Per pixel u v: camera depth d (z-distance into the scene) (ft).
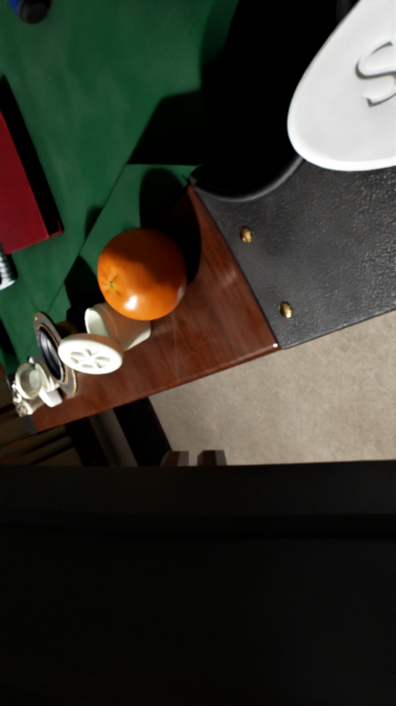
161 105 0.872
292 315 0.629
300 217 0.533
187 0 0.663
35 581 0.179
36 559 0.197
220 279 0.783
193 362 1.004
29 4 1.015
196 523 0.194
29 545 0.212
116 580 0.170
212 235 0.749
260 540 0.175
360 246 0.462
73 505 0.234
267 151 0.822
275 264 0.621
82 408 2.109
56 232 1.802
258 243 0.637
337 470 0.208
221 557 0.170
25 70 1.382
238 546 0.175
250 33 0.885
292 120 0.380
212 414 5.623
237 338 0.806
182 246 0.854
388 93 0.312
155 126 0.930
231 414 5.172
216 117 0.761
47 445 10.685
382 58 0.305
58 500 0.244
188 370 1.041
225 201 0.660
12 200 1.954
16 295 3.022
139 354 1.275
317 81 0.348
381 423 2.963
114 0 0.824
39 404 2.761
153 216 0.901
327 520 0.166
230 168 0.717
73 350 1.114
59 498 0.246
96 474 0.275
